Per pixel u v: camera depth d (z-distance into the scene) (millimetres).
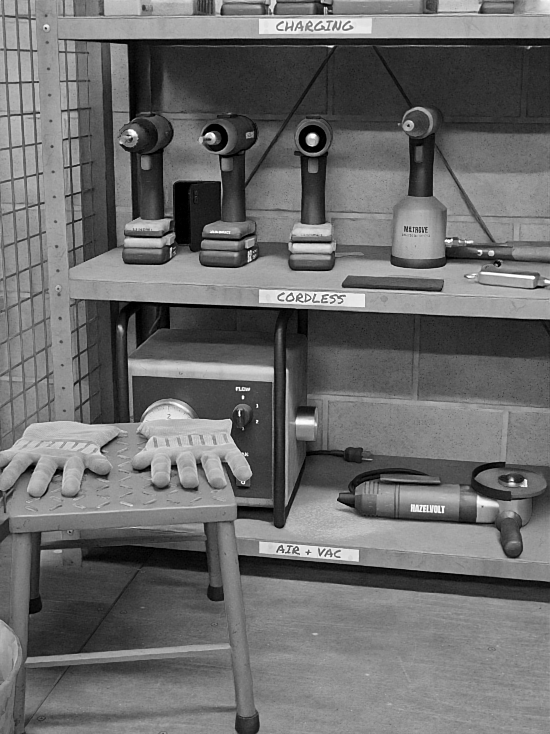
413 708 1445
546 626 1660
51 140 1673
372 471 2030
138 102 2087
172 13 1735
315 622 1671
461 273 1779
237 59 2054
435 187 2042
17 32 1742
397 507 1823
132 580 1812
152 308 2186
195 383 1779
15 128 2171
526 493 1766
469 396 2129
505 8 1699
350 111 2037
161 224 1841
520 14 1499
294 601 1737
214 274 1763
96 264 1851
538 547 1743
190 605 1723
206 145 1786
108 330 2187
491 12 1703
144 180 1868
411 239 1810
